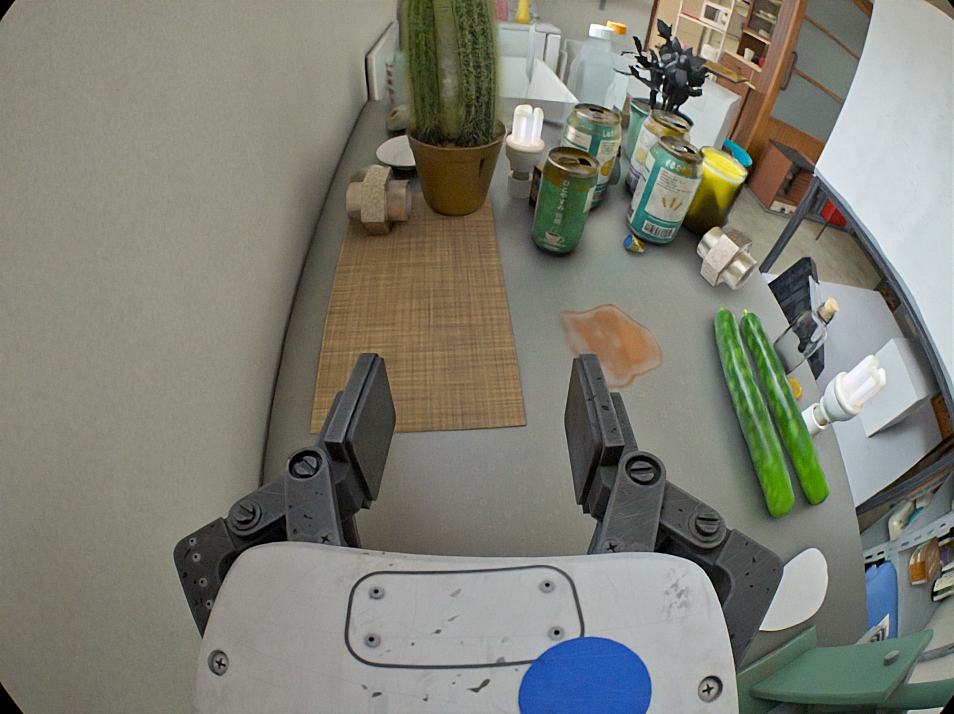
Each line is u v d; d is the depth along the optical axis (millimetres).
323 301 348
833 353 1095
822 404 264
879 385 200
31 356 64
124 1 54
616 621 50
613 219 442
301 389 297
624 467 86
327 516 77
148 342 142
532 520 253
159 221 144
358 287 357
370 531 242
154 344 147
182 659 106
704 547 72
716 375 326
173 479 152
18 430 53
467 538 244
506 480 268
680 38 2751
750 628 54
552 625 51
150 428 139
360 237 397
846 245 2028
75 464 83
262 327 284
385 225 374
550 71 916
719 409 306
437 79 302
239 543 77
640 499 79
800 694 107
